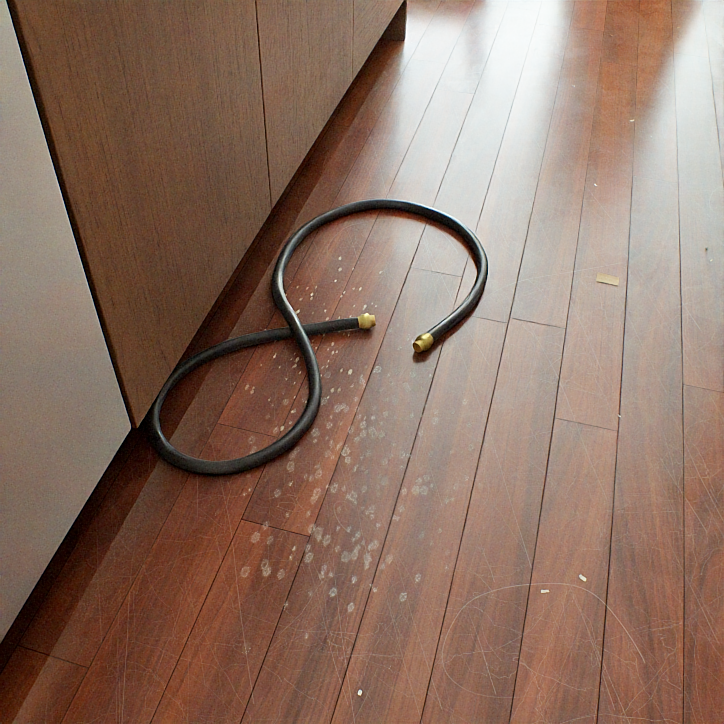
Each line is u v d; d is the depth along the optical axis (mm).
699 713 752
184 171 842
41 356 651
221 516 903
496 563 867
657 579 856
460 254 1252
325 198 1354
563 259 1248
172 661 782
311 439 985
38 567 711
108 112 673
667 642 804
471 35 1842
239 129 967
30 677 766
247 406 1021
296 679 772
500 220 1319
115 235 729
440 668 783
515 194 1374
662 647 800
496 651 796
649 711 754
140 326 817
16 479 650
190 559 863
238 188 1004
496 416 1017
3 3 516
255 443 979
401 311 1155
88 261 693
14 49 538
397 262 1235
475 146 1485
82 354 715
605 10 1975
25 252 600
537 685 772
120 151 706
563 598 839
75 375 710
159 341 869
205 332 1116
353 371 1068
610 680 776
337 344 1104
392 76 1683
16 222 582
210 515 904
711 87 1688
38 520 696
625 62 1762
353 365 1076
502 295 1184
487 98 1621
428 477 948
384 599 835
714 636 809
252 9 926
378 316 1146
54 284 648
